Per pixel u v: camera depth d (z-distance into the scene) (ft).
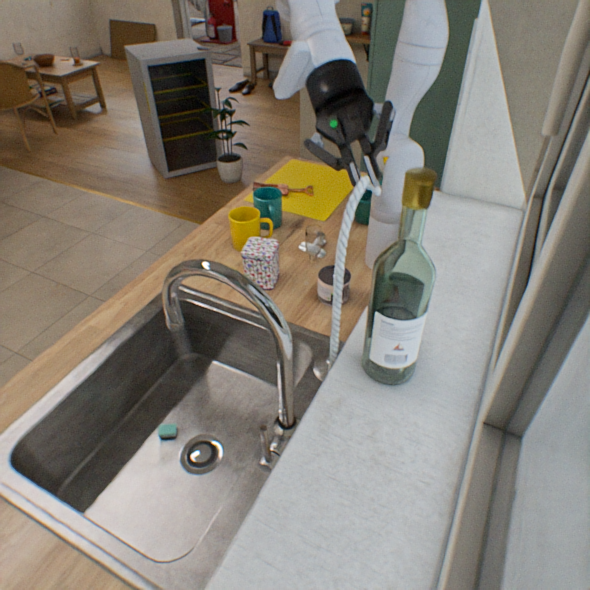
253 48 16.629
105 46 21.097
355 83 1.968
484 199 3.359
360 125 1.954
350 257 3.920
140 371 3.387
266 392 3.513
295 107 15.572
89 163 12.269
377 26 6.576
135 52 10.251
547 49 2.684
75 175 11.724
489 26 2.751
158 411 3.387
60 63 14.859
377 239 3.591
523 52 2.746
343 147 1.985
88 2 20.067
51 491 2.855
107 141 13.416
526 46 2.722
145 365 3.422
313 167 5.255
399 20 6.403
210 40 23.225
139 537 2.712
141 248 9.193
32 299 8.018
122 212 10.284
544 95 2.820
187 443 3.179
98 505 2.859
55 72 14.048
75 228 9.785
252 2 16.827
